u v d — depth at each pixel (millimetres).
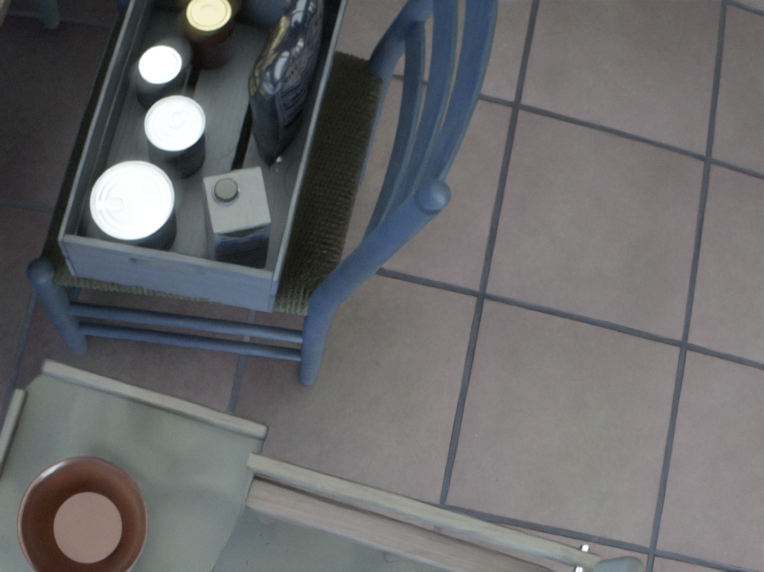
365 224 1989
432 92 1273
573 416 2031
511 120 2037
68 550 1159
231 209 1314
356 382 1977
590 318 2043
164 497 1182
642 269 2061
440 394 1997
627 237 2059
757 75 2117
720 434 2071
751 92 2113
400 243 1179
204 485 1188
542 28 2054
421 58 1363
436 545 1235
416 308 1997
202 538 1186
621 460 2041
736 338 2083
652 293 2062
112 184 1365
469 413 2003
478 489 2001
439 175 1112
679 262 2072
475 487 2000
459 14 2031
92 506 1165
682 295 2070
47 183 1909
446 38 1251
